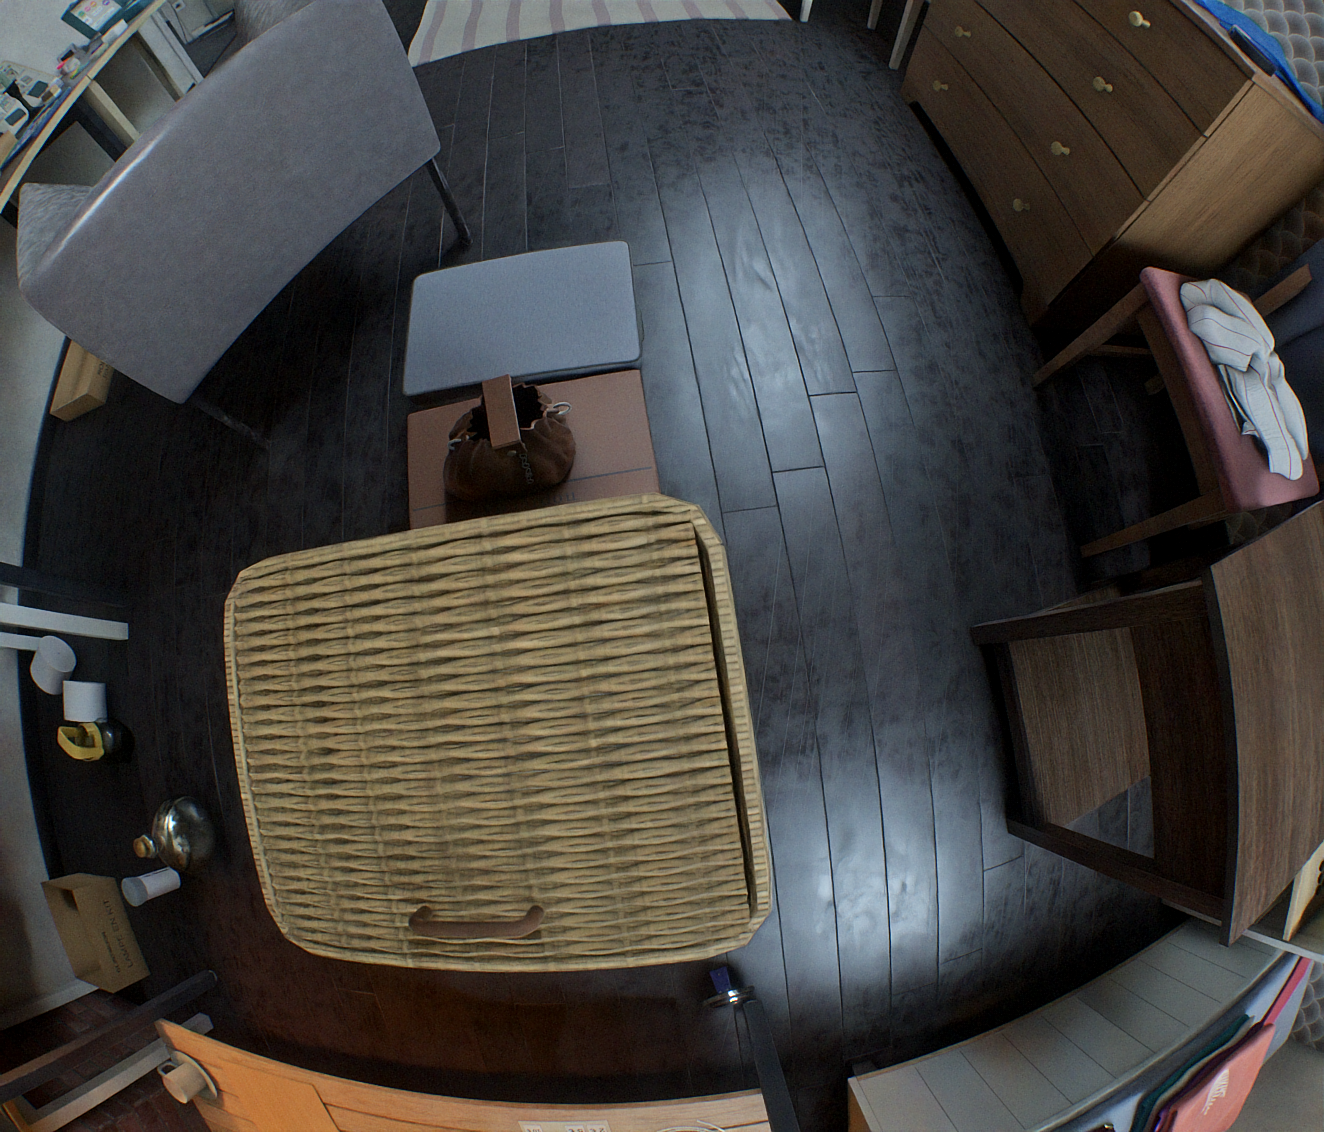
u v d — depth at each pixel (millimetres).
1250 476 552
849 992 853
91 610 995
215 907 872
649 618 401
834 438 1042
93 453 1077
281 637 393
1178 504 1018
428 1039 833
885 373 1068
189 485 1047
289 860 365
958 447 1040
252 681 392
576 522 415
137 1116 378
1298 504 624
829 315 1092
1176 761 473
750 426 1047
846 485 1026
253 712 386
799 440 1042
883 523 1013
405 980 860
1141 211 640
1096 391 1067
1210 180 498
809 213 1145
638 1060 831
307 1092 577
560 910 362
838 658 971
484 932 323
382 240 1152
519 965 351
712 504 1021
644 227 1137
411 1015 843
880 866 902
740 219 1140
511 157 1194
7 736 796
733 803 374
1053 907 866
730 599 402
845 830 916
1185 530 1006
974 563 998
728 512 1020
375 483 1037
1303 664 365
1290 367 604
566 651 394
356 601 404
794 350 1076
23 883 671
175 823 775
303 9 413
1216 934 652
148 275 533
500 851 366
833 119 1219
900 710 953
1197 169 486
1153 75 434
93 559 1020
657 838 367
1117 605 565
